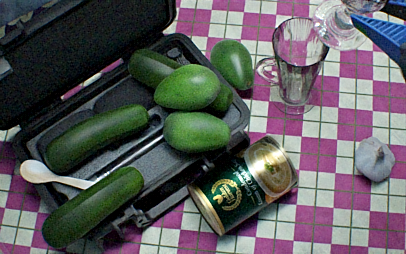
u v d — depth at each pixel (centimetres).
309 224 88.7
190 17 103.9
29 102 88.7
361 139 93.4
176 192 90.2
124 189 82.7
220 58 94.4
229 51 94.1
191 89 82.1
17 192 93.4
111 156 88.9
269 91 97.5
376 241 87.0
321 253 86.9
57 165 85.0
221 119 90.1
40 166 87.9
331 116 95.2
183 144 84.5
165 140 89.8
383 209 88.8
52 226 80.1
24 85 84.3
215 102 87.2
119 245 89.3
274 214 89.7
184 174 93.0
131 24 89.2
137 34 92.6
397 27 57.4
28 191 93.4
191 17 103.9
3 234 90.9
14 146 90.1
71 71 89.3
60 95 91.7
